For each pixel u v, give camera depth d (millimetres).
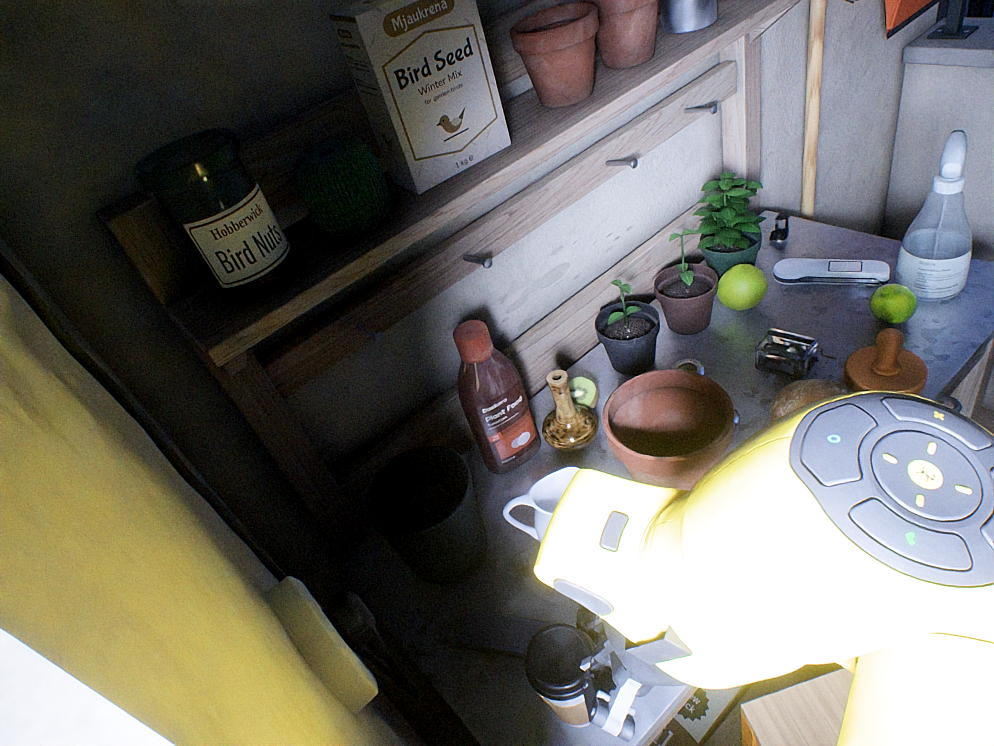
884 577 194
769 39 1098
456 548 741
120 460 303
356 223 599
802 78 1201
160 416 696
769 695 731
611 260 1059
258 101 639
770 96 1161
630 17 712
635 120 939
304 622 433
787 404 794
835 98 1299
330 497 819
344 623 453
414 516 793
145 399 680
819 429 222
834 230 1102
